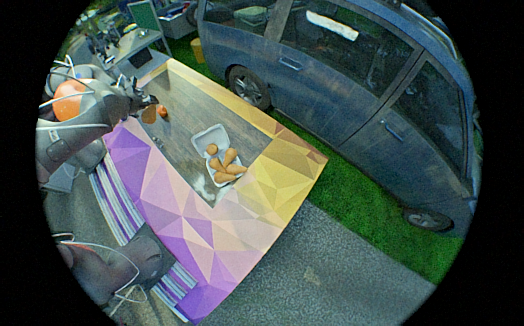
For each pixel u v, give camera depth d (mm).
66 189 1114
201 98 1024
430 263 978
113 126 257
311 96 1062
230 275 576
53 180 911
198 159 823
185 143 863
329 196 1424
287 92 1193
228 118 953
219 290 536
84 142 182
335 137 1225
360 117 897
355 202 1383
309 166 838
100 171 697
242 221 696
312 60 848
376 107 769
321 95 995
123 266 327
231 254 623
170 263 537
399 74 573
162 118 938
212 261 600
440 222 854
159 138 869
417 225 1148
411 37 429
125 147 828
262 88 1381
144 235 578
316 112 1153
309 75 938
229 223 688
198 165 808
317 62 837
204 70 2180
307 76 953
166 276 510
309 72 921
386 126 761
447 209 683
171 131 895
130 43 1565
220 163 748
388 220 1316
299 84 1049
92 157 679
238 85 1677
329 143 1376
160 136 876
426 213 936
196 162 815
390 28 470
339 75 805
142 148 833
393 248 1132
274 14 775
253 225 691
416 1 428
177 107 983
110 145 826
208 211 707
